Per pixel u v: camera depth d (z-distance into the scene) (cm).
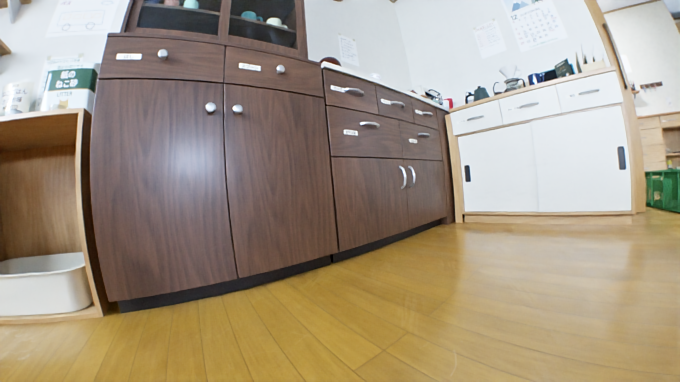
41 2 36.0
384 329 41.0
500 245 78.9
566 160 80.7
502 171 113.1
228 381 27.8
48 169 50.7
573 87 70.5
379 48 170.8
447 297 49.3
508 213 110.1
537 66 104.2
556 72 81.6
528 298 38.7
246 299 59.5
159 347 33.9
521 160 102.8
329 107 84.0
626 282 26.3
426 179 122.1
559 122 81.3
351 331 41.8
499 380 21.3
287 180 72.5
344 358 33.7
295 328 44.4
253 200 65.5
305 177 76.5
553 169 87.1
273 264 68.0
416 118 120.2
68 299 35.7
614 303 23.3
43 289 31.0
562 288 37.0
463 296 48.0
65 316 33.3
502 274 54.1
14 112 30.5
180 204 53.2
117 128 43.4
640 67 101.5
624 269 30.9
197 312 50.6
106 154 41.8
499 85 129.8
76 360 22.3
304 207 75.7
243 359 33.7
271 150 69.6
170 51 50.8
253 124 66.3
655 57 79.4
